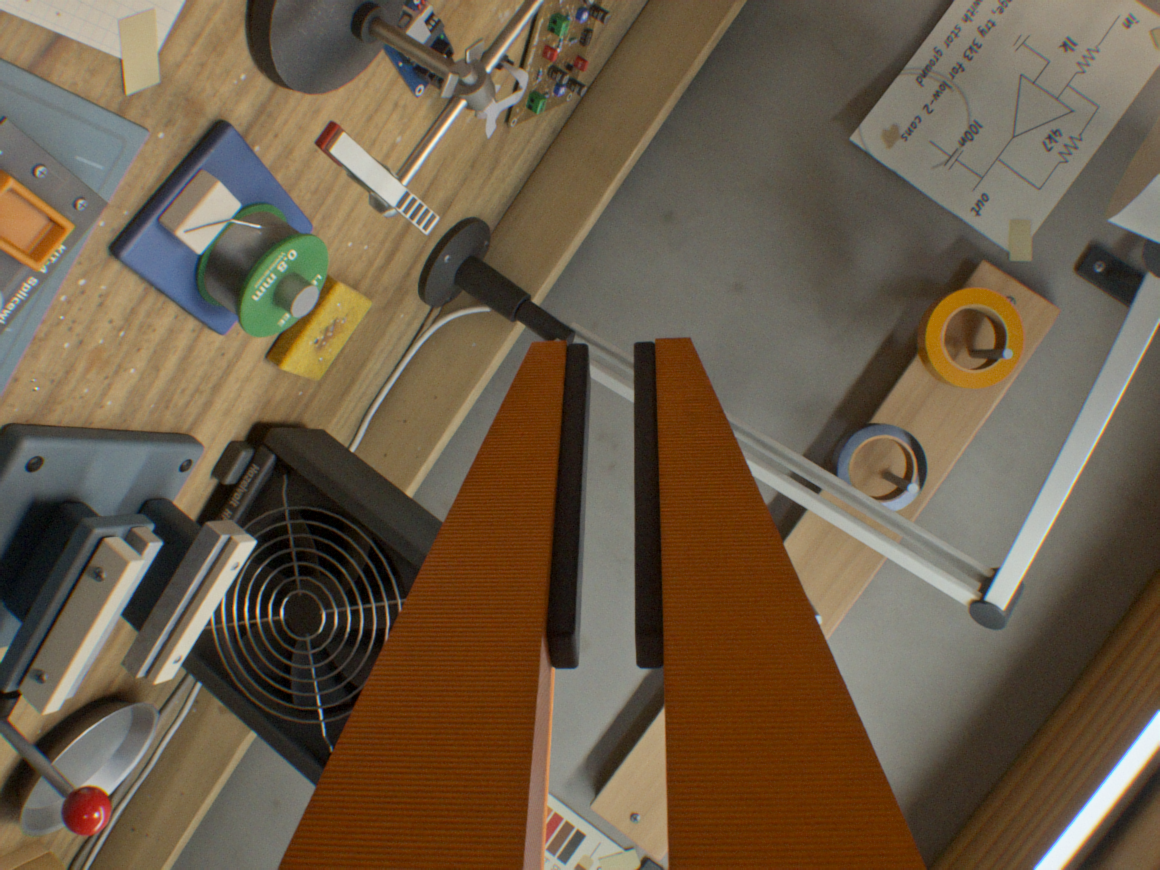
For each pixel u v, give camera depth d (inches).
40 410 15.38
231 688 21.65
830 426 24.97
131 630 22.38
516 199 26.03
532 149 25.16
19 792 21.79
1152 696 18.87
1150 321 13.63
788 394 25.25
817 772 2.18
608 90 25.53
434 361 26.42
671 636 2.50
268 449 21.39
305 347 20.47
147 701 25.41
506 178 24.92
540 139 25.19
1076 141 23.67
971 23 24.31
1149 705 18.73
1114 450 23.30
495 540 2.79
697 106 26.07
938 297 24.44
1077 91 23.68
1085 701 21.85
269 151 16.44
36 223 12.24
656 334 26.13
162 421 18.55
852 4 25.17
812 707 2.31
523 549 2.75
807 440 25.10
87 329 15.23
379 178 12.98
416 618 2.59
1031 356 23.85
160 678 18.47
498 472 3.00
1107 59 23.53
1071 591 23.43
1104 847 16.71
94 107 12.56
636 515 2.90
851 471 24.09
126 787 27.58
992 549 23.92
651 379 3.32
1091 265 23.39
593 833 25.99
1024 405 23.85
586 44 23.20
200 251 15.29
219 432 20.59
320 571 22.82
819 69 25.33
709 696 2.35
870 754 2.20
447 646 2.52
